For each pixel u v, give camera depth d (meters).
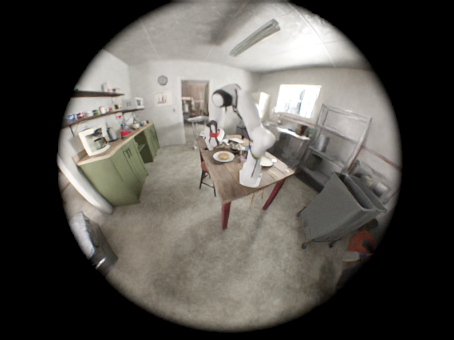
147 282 0.362
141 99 1.619
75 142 0.368
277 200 1.411
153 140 2.109
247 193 0.606
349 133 1.061
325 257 0.581
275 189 1.015
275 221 1.105
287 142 2.518
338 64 0.709
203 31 0.742
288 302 0.303
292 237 0.893
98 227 0.528
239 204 1.334
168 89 1.956
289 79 1.851
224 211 0.708
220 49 1.295
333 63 0.757
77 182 0.374
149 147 1.822
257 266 0.655
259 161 0.653
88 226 0.362
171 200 1.255
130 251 0.538
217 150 1.093
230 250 0.802
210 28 0.690
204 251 0.767
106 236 0.522
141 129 1.420
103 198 0.728
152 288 0.334
